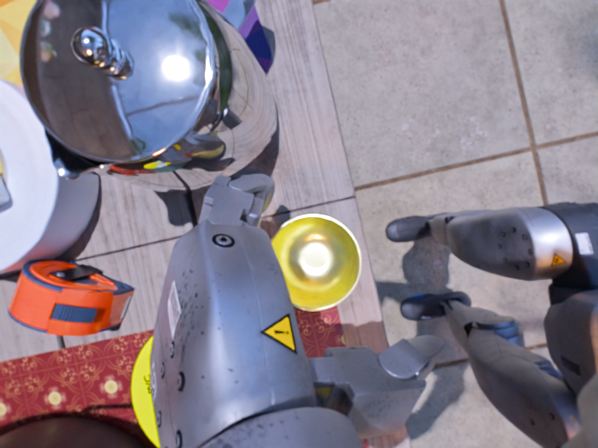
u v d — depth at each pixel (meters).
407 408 0.154
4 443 0.288
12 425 0.344
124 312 0.334
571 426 0.465
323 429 0.098
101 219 0.336
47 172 0.280
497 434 1.161
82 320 0.290
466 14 1.136
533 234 0.463
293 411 0.099
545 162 1.132
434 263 1.160
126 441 0.322
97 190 0.332
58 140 0.192
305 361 0.123
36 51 0.188
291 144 0.324
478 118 1.141
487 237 0.538
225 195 0.185
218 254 0.134
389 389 0.144
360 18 1.156
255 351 0.114
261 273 0.134
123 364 0.336
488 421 1.161
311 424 0.098
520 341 0.766
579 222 0.455
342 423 0.105
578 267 0.448
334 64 1.164
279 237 0.297
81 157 0.216
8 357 0.345
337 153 0.321
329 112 0.321
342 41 1.161
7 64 0.335
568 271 0.464
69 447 0.288
